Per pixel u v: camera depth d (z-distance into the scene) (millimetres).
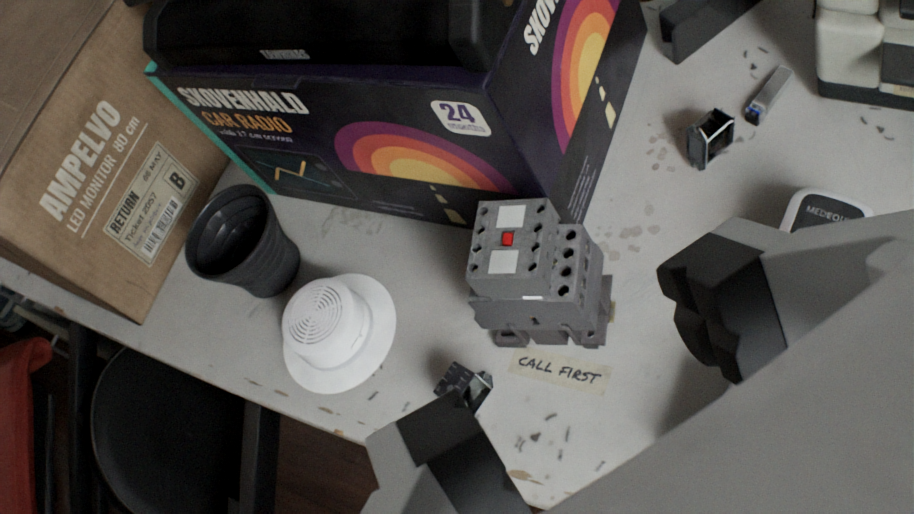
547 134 530
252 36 516
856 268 87
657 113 636
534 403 558
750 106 591
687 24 619
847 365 55
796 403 55
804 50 606
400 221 688
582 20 551
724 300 97
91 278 692
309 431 1491
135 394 1285
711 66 636
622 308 566
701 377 517
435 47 448
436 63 463
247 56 535
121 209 708
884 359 53
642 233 589
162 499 1233
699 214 577
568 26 532
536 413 554
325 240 712
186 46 554
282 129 612
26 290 879
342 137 583
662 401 521
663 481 55
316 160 644
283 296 700
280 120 597
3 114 639
